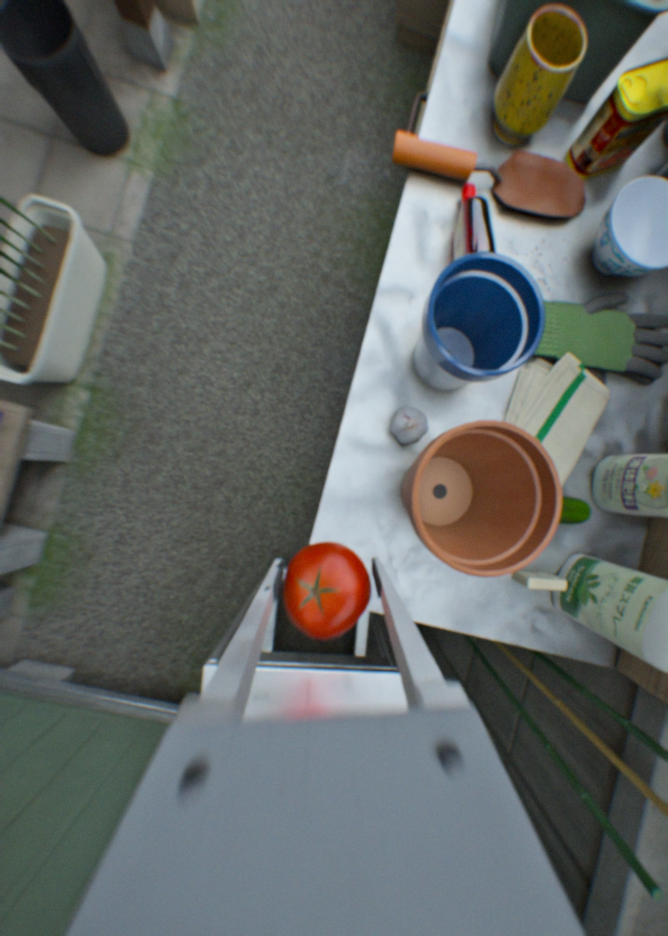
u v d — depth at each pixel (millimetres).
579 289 436
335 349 1186
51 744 843
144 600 1124
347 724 84
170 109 1136
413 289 415
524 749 582
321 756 76
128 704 990
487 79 425
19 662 1067
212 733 81
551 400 423
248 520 1157
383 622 712
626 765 388
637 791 388
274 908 53
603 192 440
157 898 54
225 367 1151
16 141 1091
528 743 576
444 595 418
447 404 419
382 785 70
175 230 1136
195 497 1141
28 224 963
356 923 52
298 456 1173
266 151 1166
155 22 1051
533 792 543
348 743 79
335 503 406
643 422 444
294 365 1173
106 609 1113
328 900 54
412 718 86
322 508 404
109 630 1114
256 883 56
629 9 344
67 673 1074
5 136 1088
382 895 55
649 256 419
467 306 370
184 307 1139
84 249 1001
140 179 1127
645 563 434
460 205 421
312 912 53
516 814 66
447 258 420
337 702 516
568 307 414
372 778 72
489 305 357
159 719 996
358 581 189
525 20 368
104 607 1112
